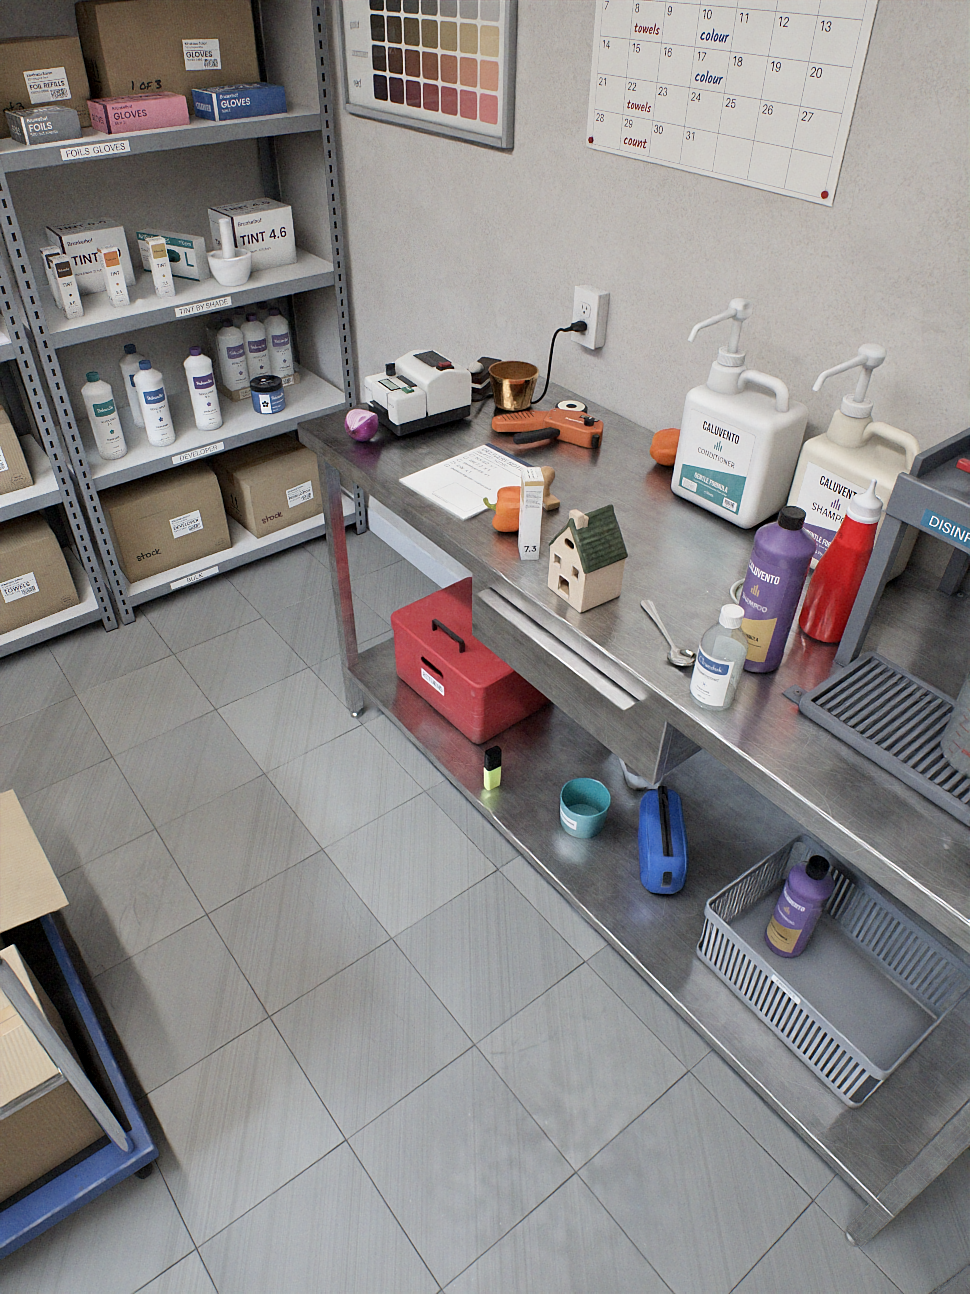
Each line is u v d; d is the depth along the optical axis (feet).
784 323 5.006
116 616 9.203
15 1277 4.613
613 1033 5.776
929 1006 5.184
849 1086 4.852
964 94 3.778
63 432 7.654
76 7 6.970
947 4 3.678
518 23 5.664
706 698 3.912
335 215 8.152
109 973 6.059
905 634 4.400
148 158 8.146
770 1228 4.865
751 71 4.525
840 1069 4.928
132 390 8.559
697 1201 4.980
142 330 8.980
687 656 4.234
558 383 6.808
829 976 5.382
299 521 10.043
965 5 3.625
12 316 6.885
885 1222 4.421
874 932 5.637
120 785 7.401
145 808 7.212
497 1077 5.544
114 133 6.786
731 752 3.820
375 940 6.300
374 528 10.421
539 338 6.776
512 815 6.378
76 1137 4.552
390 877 6.723
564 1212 4.937
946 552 4.756
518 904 6.548
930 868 3.294
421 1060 5.625
